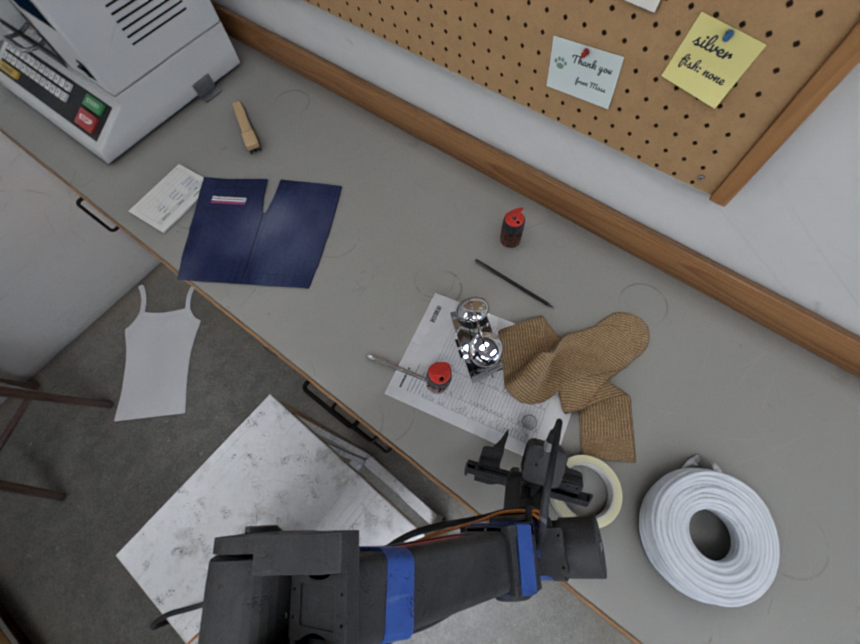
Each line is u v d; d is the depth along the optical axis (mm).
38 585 1420
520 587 380
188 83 962
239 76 1028
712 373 697
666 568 554
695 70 485
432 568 312
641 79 531
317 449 666
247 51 1063
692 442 656
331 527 622
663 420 671
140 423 1621
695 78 491
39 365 1711
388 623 268
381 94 886
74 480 1548
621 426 666
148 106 921
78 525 1488
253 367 1690
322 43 903
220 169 914
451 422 683
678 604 576
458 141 848
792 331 694
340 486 643
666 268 761
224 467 661
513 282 770
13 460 1586
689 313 740
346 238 831
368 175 891
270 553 264
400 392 706
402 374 718
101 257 1671
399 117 907
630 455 649
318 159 914
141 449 1582
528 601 1345
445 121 850
